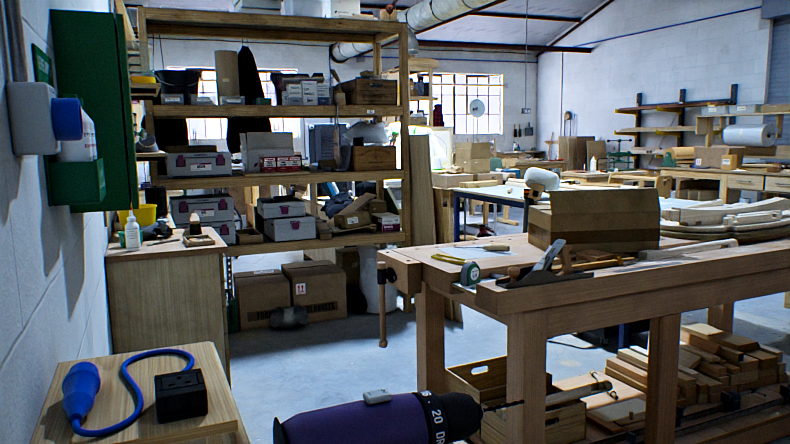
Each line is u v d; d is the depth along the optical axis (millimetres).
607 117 12882
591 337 4027
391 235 4510
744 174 6620
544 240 2470
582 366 3534
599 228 2416
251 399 3171
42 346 930
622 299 2115
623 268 2152
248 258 6861
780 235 2888
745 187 6621
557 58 14252
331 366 3604
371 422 496
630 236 2434
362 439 488
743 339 3059
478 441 2460
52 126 848
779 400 2712
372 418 499
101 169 1237
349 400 3137
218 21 3838
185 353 1077
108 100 1407
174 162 3879
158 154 2990
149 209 2762
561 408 2389
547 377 2614
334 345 3964
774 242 2587
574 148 13358
